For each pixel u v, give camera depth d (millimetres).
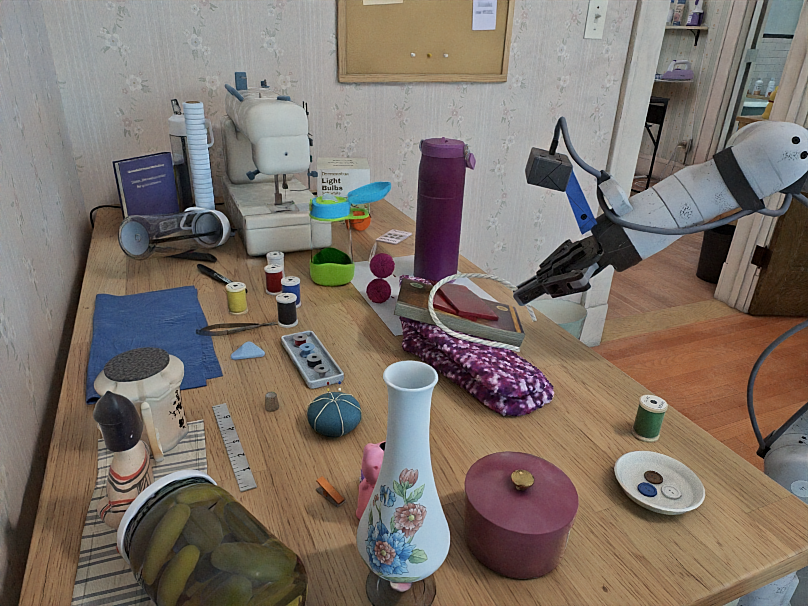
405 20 1503
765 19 4232
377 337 839
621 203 645
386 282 930
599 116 1890
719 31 4352
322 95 1512
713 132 4516
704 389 2068
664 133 4955
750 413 814
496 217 1897
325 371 724
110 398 440
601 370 776
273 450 609
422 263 996
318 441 625
